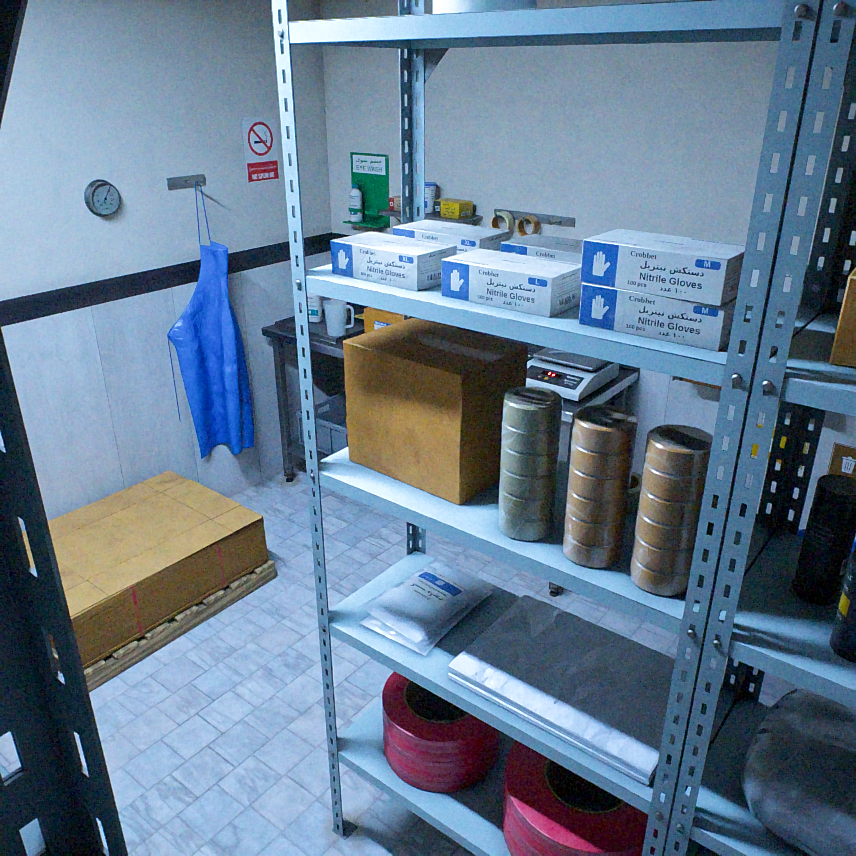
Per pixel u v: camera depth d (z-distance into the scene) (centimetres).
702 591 126.3
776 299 104.2
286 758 257.8
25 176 292.3
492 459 170.5
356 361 171.7
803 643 125.3
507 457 147.7
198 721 272.6
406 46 171.5
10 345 304.0
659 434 131.7
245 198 375.1
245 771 253.0
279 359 402.3
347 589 342.8
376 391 170.6
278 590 342.0
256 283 393.9
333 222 423.0
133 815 237.8
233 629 317.9
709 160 291.9
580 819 175.6
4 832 31.9
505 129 340.2
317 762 256.4
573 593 340.2
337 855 225.7
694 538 132.5
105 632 286.0
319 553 189.8
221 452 404.4
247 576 336.4
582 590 142.2
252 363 405.5
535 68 322.4
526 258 143.6
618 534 142.6
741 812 147.0
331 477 177.4
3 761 256.3
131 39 310.8
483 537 154.1
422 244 155.4
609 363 322.1
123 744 263.1
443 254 152.3
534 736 164.1
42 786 32.8
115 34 305.2
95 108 306.6
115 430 351.1
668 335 120.7
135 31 311.3
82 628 277.2
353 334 380.1
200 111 343.7
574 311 136.5
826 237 275.9
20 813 32.3
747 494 115.9
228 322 362.3
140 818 236.8
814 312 136.2
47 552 26.1
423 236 169.1
